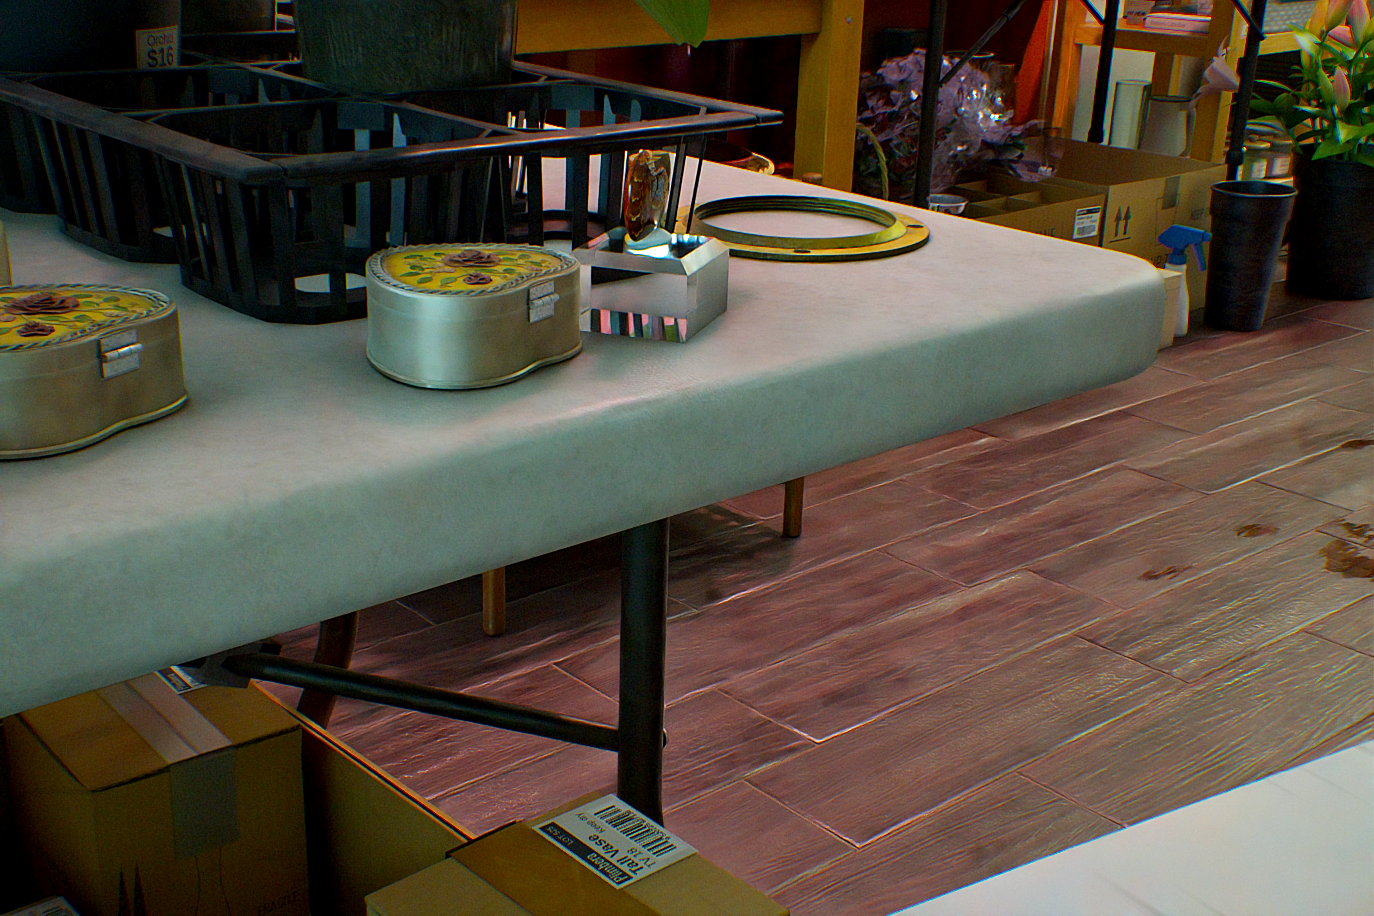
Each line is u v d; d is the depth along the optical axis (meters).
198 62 0.840
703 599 2.176
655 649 0.905
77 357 0.494
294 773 1.065
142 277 0.692
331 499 0.488
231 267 0.645
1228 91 3.713
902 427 0.651
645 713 0.916
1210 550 2.378
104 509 0.460
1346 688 2.001
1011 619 2.147
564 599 2.165
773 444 0.605
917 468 2.656
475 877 0.767
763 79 3.659
